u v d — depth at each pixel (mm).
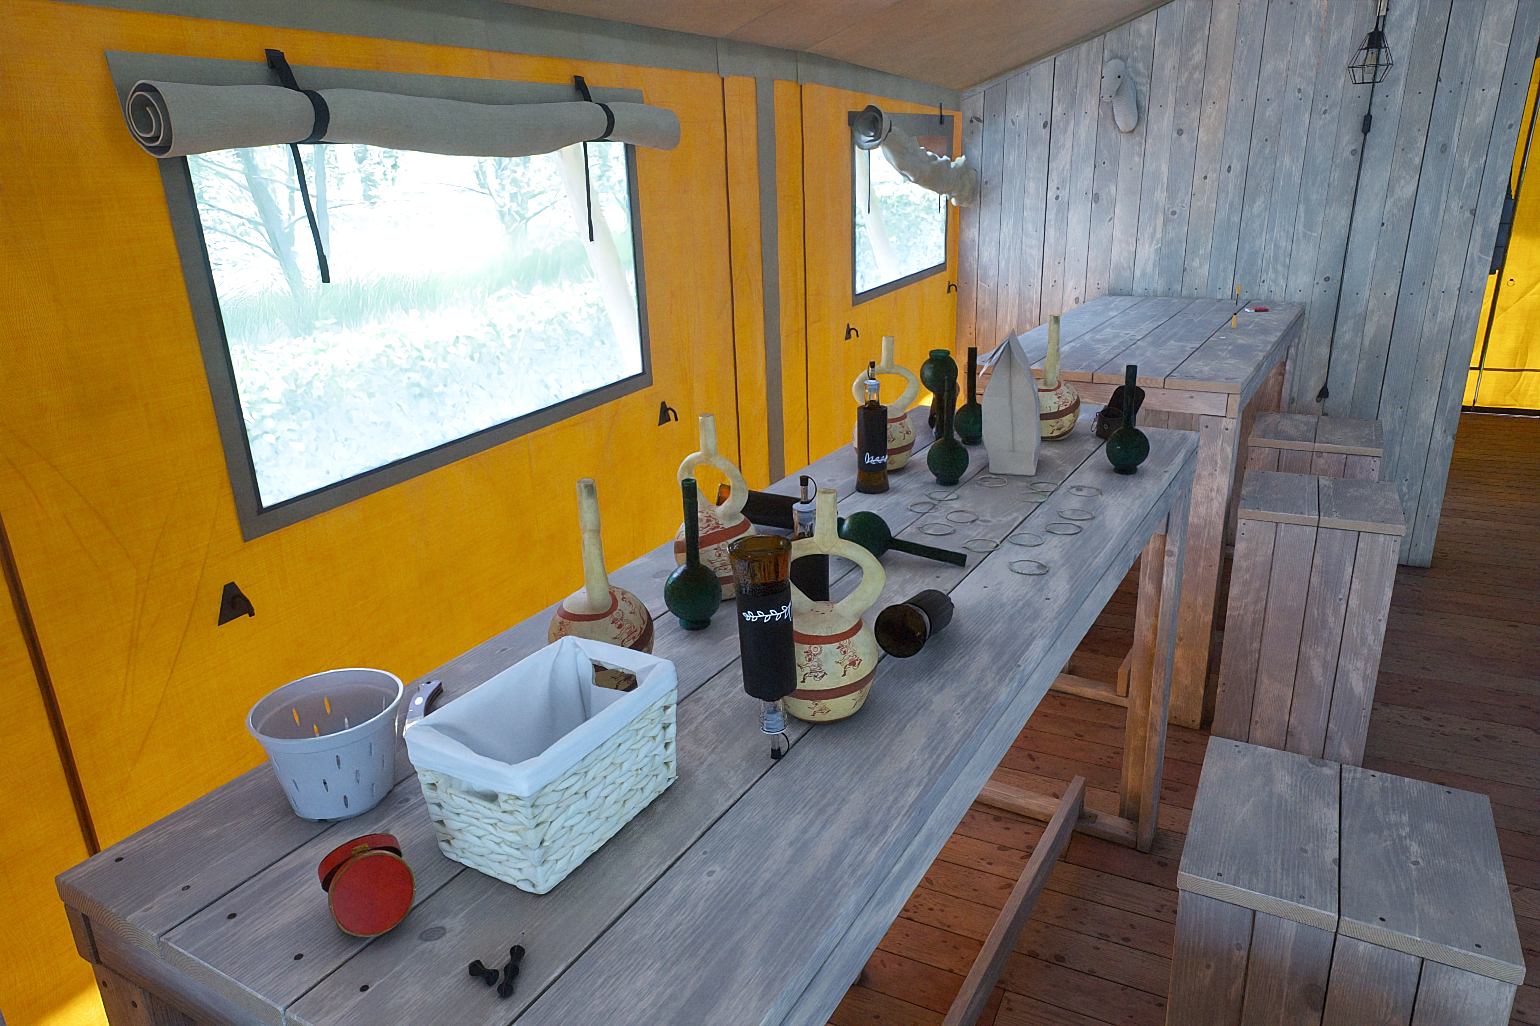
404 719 1271
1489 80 3742
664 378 2629
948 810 1153
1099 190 4399
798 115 3151
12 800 1339
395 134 1644
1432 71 3801
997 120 4489
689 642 1444
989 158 4552
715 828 1045
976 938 2391
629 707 1012
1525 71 3694
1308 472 3516
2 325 1266
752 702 1281
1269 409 4276
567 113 2009
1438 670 3507
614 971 869
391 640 1885
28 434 1304
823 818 1055
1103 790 2914
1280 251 4180
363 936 895
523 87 2022
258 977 880
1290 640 2953
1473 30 3718
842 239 3574
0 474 1282
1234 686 3063
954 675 1330
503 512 2122
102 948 1025
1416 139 3881
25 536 1314
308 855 1030
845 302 3666
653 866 994
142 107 1341
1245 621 2990
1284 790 1653
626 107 2201
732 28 2632
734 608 1546
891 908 1037
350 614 1793
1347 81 3916
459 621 2040
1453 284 3971
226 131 1388
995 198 4593
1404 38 3807
